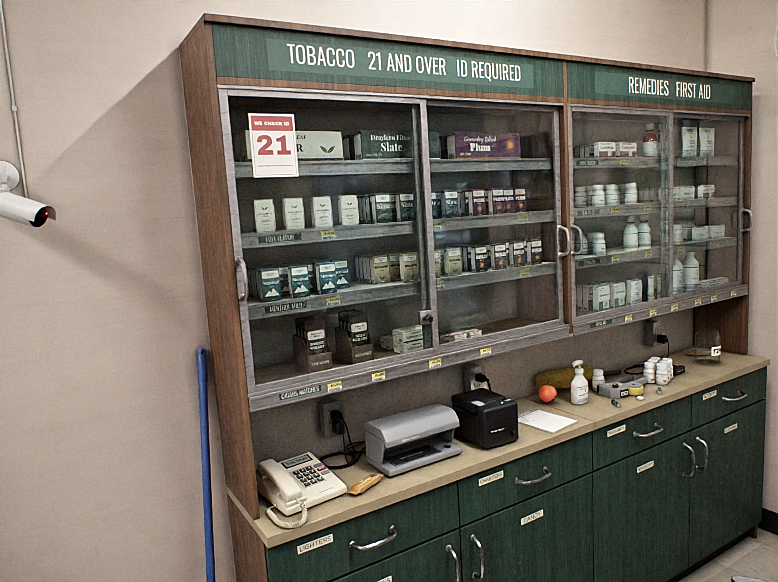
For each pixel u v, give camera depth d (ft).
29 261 4.729
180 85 5.215
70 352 4.940
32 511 4.888
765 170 8.706
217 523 5.735
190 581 5.642
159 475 5.408
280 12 5.628
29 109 4.638
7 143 4.582
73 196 4.853
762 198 8.793
